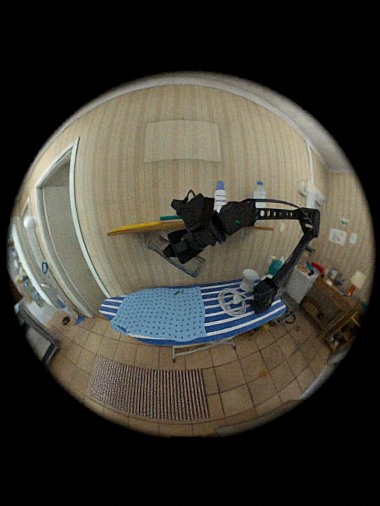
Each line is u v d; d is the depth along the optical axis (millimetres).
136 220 452
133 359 582
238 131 241
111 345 647
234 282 630
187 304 484
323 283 513
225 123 216
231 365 558
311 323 569
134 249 523
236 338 847
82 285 833
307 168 280
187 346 741
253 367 468
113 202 383
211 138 279
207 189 422
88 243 451
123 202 396
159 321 383
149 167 336
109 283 618
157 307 459
